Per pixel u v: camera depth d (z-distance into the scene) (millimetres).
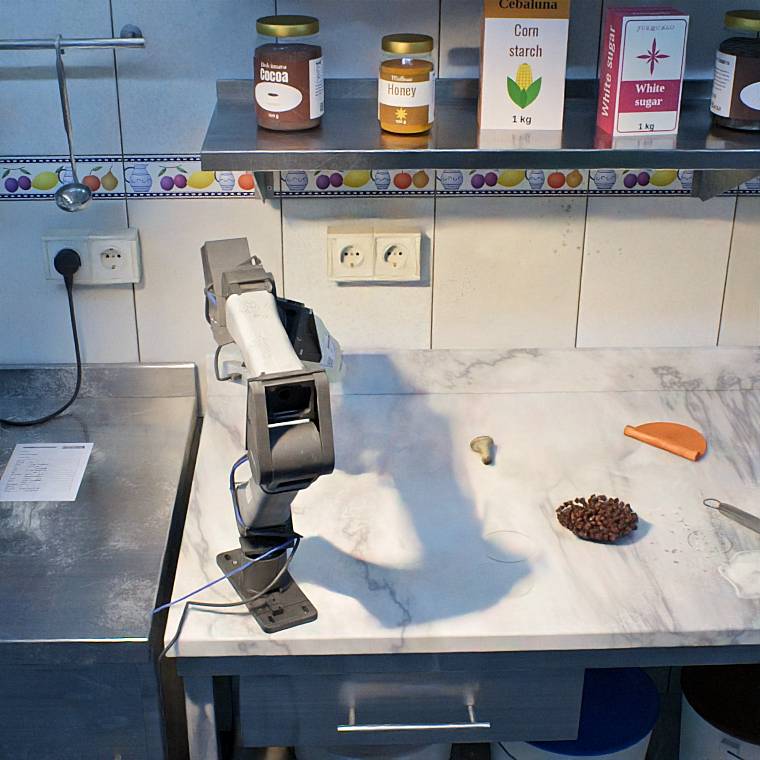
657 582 1695
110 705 1701
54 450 2014
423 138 1773
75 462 1980
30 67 1961
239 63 1970
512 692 1663
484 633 1596
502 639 1598
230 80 1968
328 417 1376
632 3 1947
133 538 1789
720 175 1969
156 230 2087
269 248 2108
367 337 2186
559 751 1929
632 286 2160
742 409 2154
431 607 1644
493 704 1671
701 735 2026
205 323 2165
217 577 1704
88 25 1936
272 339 1435
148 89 1983
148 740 1693
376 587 1684
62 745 1730
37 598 1657
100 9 1926
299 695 1653
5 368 2157
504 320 2180
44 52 1952
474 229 2105
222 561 1719
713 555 1753
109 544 1774
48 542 1778
